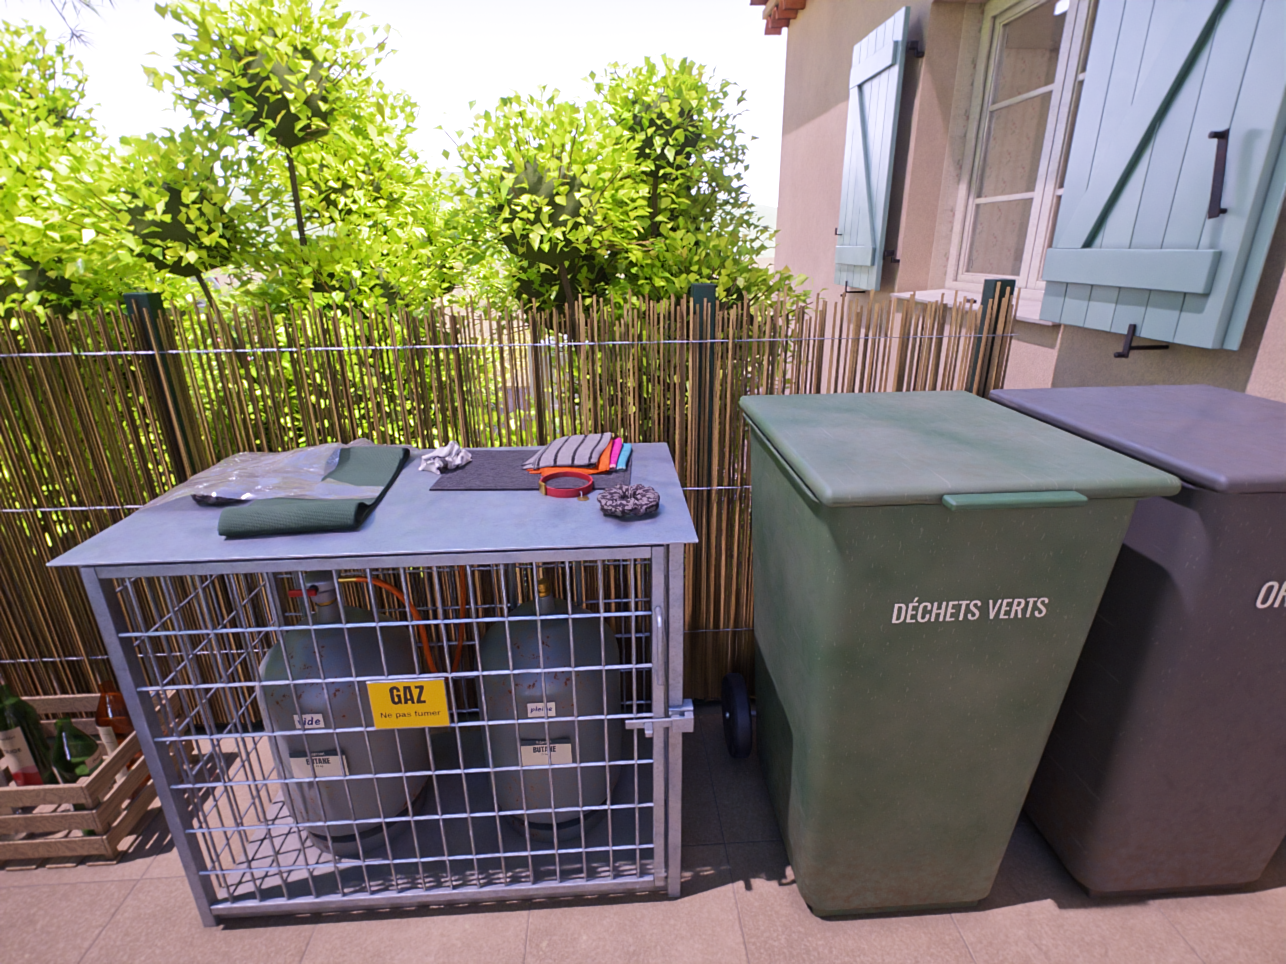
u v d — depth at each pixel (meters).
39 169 1.757
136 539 0.993
